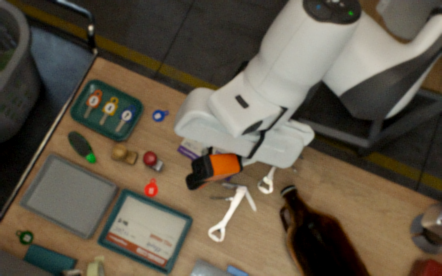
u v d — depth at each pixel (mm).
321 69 456
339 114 1860
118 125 916
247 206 875
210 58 1928
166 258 836
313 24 418
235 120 486
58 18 1973
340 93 520
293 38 433
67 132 915
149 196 879
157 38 1953
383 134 1526
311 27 419
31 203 868
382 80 473
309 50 433
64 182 880
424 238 842
